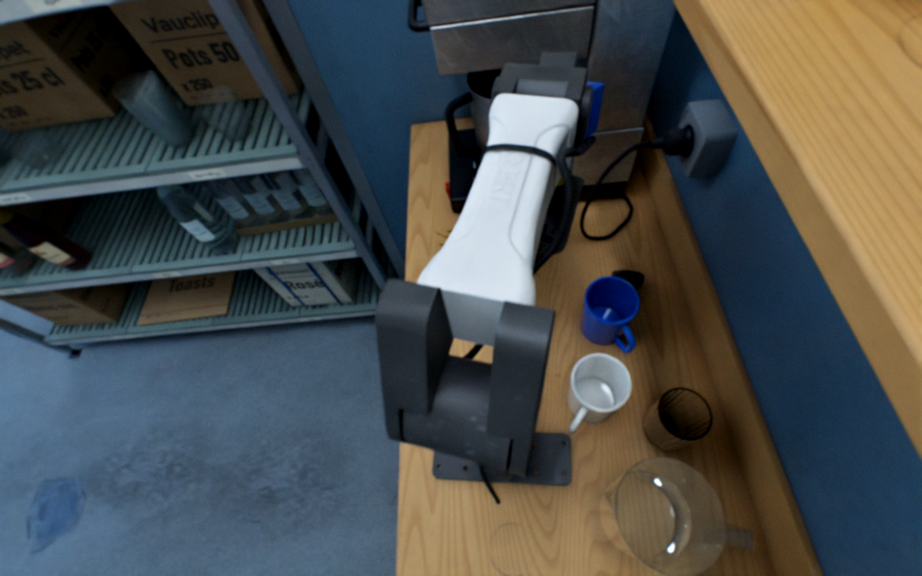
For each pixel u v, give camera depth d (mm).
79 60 967
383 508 1392
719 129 527
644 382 638
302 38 796
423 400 233
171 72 961
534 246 255
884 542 364
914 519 334
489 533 562
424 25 564
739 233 541
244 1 835
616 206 805
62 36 931
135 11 846
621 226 772
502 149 277
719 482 563
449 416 242
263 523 1406
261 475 1483
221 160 928
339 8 756
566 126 291
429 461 615
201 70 959
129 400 1677
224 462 1518
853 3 204
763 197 485
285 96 815
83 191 980
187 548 1392
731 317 579
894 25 193
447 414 243
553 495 576
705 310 629
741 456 563
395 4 755
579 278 737
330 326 1748
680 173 693
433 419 244
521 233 236
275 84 780
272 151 924
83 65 975
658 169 754
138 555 1397
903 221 143
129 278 1310
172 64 944
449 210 841
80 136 1029
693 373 637
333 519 1391
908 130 162
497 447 237
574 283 733
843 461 402
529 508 572
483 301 216
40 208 1333
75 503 1500
